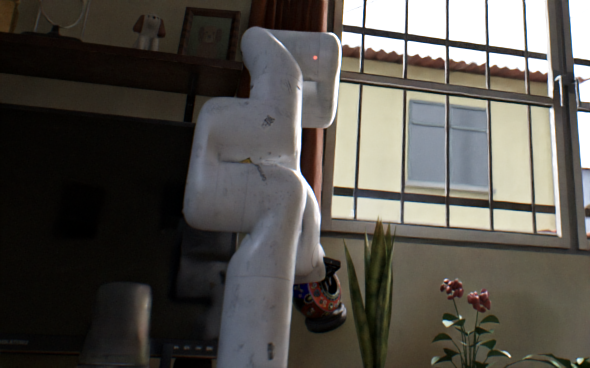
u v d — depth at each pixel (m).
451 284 1.725
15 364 1.619
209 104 1.225
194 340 1.500
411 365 1.851
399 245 1.955
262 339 1.075
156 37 1.858
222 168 1.163
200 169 1.150
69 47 1.708
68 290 1.469
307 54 1.391
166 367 1.427
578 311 2.027
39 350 1.418
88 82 1.880
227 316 1.095
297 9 2.067
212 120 1.202
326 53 1.396
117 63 1.776
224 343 1.081
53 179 1.537
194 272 1.547
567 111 2.300
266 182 1.162
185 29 1.894
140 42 1.815
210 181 1.142
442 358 1.636
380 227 1.740
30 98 1.832
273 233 1.134
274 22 2.040
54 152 1.557
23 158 1.536
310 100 1.463
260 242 1.125
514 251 2.039
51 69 1.811
